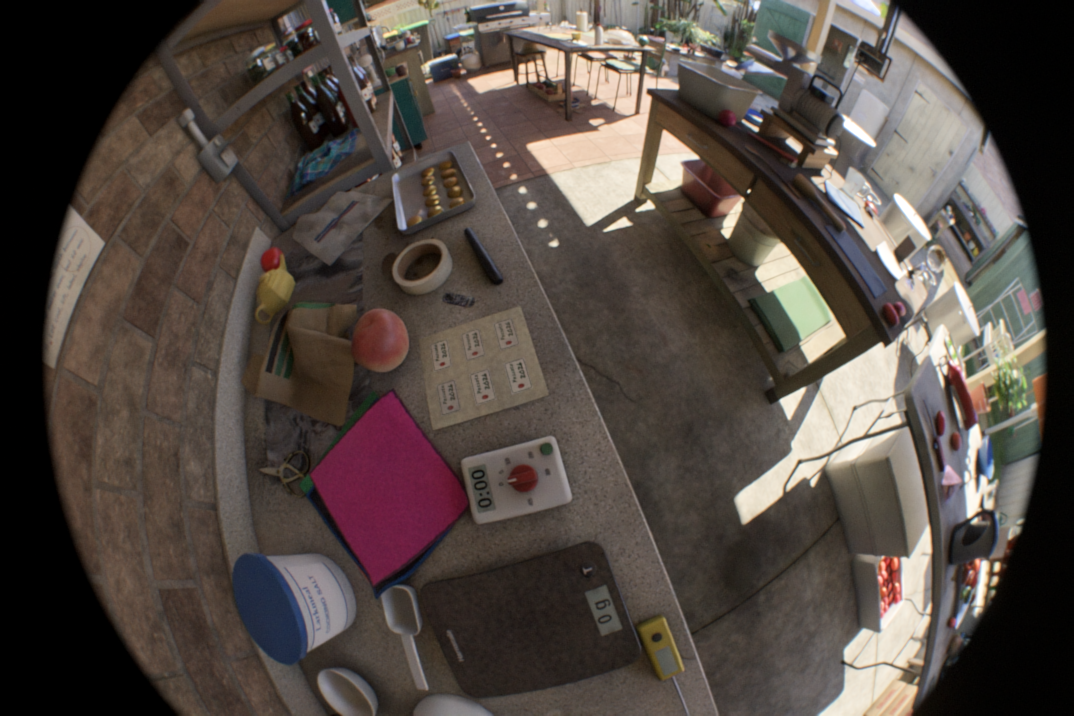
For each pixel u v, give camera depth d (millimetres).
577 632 245
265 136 500
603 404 1267
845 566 830
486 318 404
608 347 1358
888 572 629
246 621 150
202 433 273
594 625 247
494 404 361
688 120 931
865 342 607
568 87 1850
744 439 1160
